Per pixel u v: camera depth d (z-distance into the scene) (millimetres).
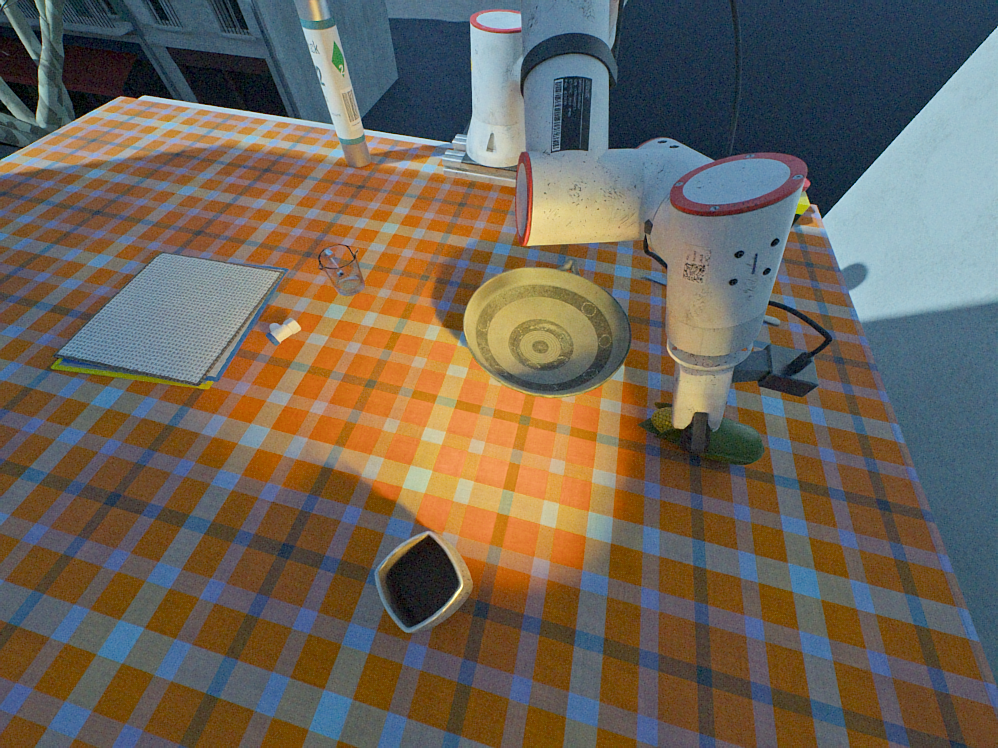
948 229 1035
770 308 632
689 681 361
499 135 725
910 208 1160
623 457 482
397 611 322
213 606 384
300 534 423
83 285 623
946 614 396
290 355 556
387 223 732
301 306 609
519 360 540
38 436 479
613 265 682
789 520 445
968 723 349
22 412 496
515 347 558
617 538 429
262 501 442
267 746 329
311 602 388
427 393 527
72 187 771
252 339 571
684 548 425
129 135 890
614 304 540
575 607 392
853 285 1316
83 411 499
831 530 440
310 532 425
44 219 713
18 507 432
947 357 972
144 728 334
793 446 496
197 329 570
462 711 345
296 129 924
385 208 758
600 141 298
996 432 842
